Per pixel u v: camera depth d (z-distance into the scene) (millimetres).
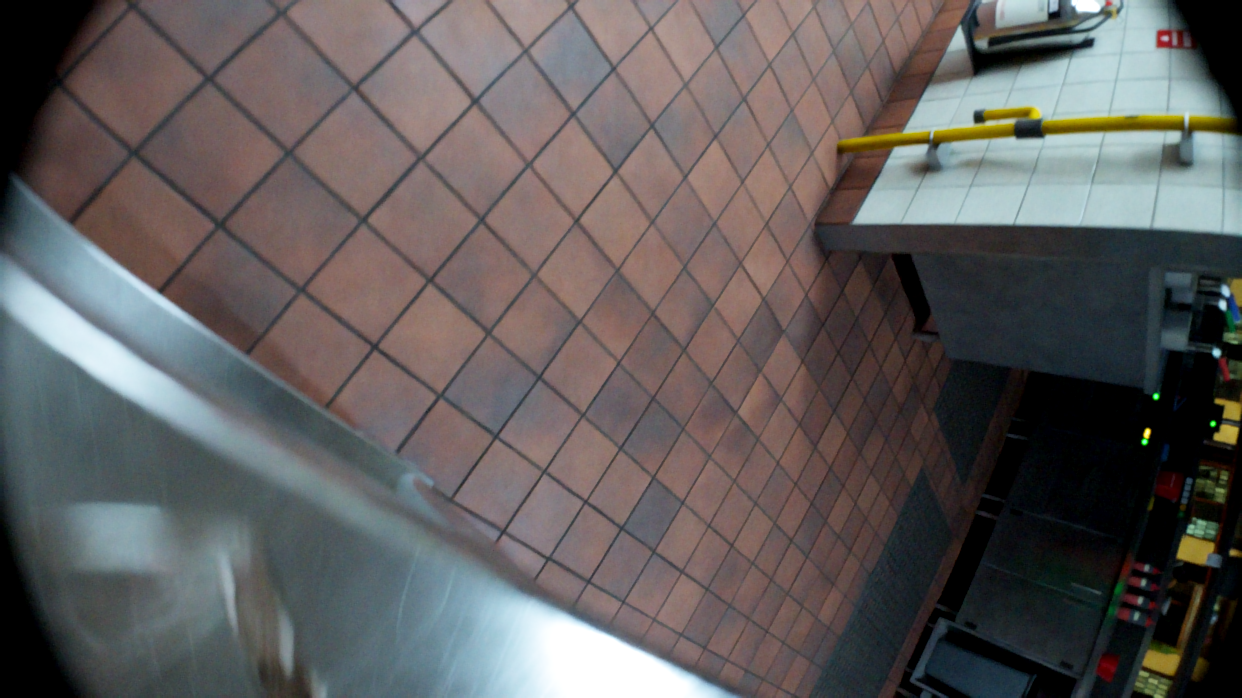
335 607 155
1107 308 1618
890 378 2333
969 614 3082
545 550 1328
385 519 163
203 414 129
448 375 1106
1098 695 2977
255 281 867
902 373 2401
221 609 135
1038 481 3282
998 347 2079
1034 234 1344
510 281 1158
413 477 787
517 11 1067
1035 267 1671
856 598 2495
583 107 1200
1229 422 3279
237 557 63
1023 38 1597
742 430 1741
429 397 1089
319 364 951
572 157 1203
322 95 880
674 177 1397
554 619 208
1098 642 2595
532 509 1286
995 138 1463
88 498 113
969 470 3220
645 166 1333
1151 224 1132
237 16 777
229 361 632
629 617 1552
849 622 2484
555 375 1266
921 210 1573
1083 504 3051
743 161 1548
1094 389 3383
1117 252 1232
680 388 1533
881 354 2247
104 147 699
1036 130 1364
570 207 1221
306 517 147
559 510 1336
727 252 1565
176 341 593
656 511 1552
